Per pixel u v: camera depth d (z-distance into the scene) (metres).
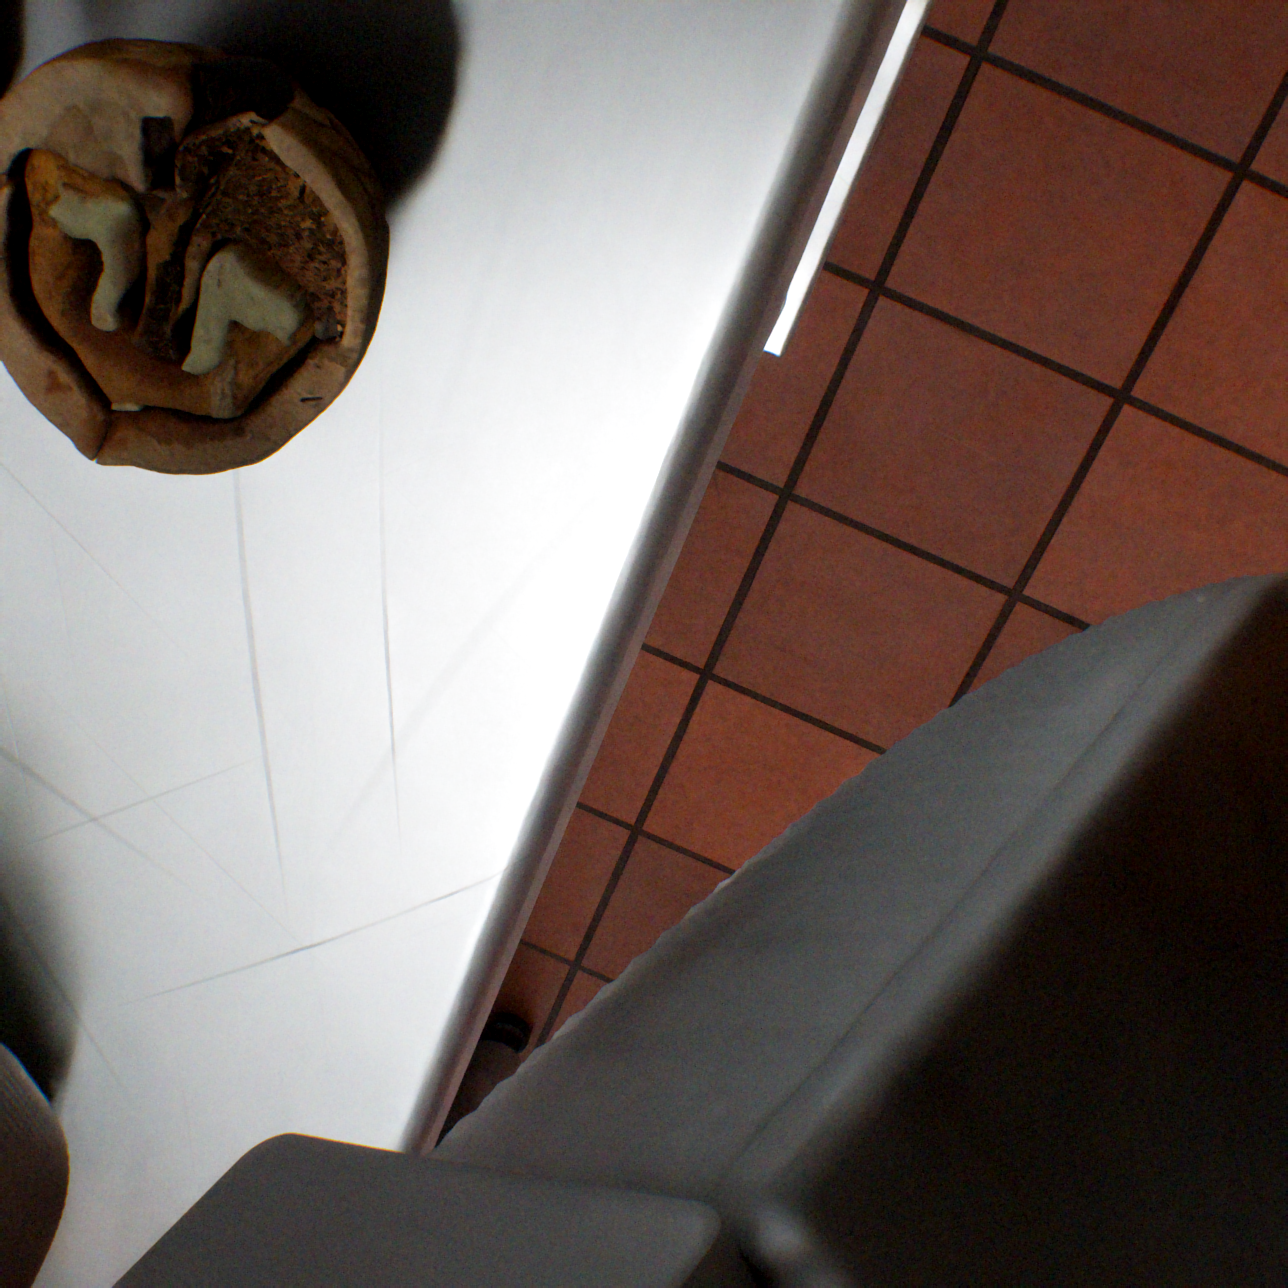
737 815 1.398
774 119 0.156
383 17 0.160
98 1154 0.261
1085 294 1.115
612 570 0.185
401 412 0.181
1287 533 1.161
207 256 0.156
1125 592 1.214
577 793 0.237
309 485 0.189
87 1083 0.253
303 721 0.206
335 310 0.155
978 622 1.256
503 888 0.212
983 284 1.129
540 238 0.168
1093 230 1.092
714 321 0.168
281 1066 0.239
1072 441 1.168
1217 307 1.096
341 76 0.164
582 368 0.174
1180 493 1.167
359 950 0.223
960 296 1.137
